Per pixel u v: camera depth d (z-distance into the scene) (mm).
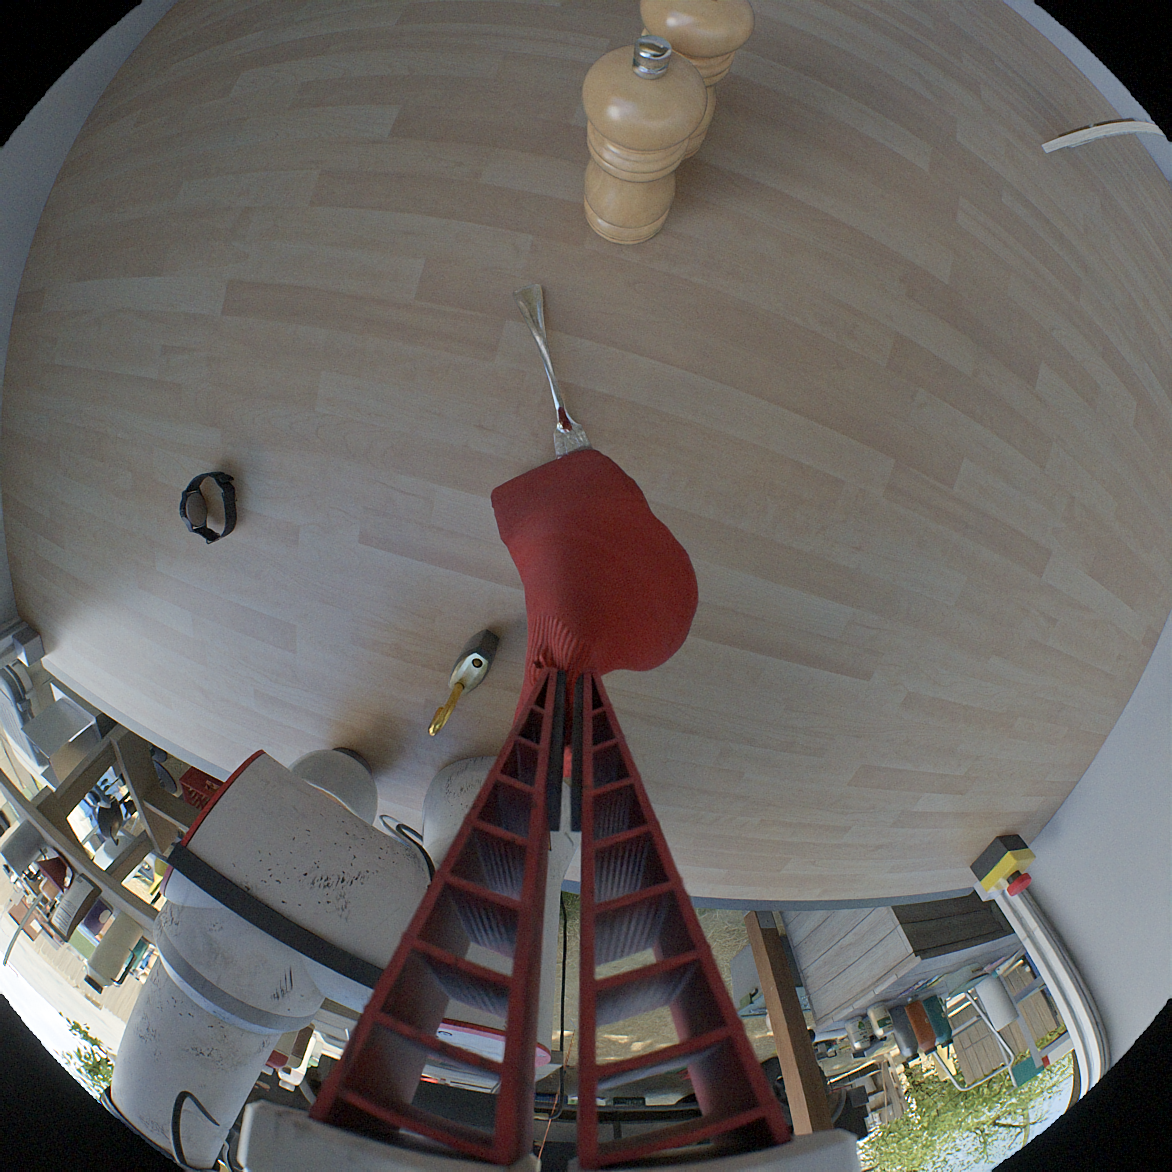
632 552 135
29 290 201
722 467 282
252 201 216
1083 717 365
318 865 188
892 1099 2596
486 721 347
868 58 170
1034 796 407
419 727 351
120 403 259
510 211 230
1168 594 310
